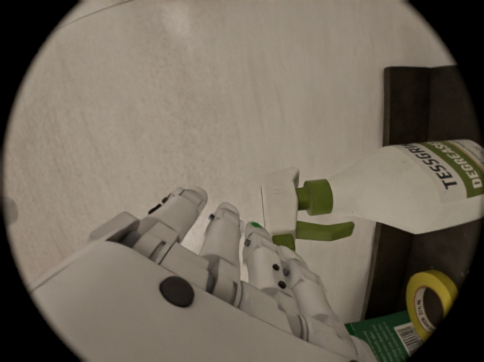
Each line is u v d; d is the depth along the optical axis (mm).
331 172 322
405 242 335
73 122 295
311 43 268
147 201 334
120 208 338
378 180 175
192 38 265
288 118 298
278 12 256
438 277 259
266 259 78
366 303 380
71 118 294
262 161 316
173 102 290
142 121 297
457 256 238
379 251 339
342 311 412
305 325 51
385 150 201
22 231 354
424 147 194
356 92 287
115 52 268
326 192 183
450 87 225
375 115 296
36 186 326
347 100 290
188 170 320
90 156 312
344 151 312
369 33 262
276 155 314
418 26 255
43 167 316
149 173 321
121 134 302
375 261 346
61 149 307
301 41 267
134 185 326
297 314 54
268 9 255
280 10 255
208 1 251
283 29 263
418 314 297
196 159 315
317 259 370
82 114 292
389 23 257
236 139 306
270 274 68
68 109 289
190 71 278
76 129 299
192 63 275
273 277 67
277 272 72
